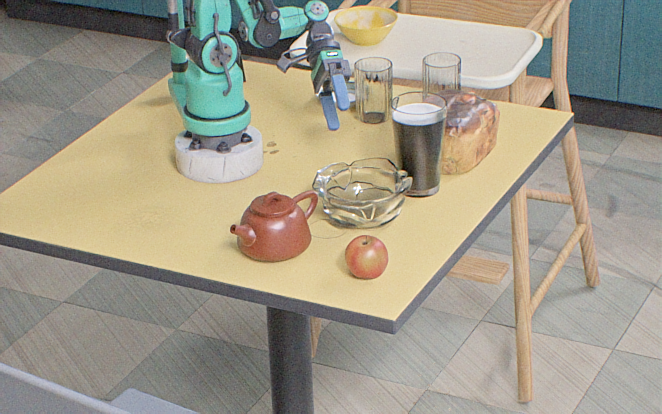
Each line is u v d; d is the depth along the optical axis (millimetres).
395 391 3496
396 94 2963
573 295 3797
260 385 3539
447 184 2652
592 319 3704
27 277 3987
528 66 4490
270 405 3472
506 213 4152
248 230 2435
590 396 3446
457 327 3703
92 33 5333
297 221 2441
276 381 2929
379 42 3163
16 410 2186
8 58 5184
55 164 2781
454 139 2634
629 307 3741
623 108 4497
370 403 3462
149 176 2726
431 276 2404
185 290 3898
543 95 3417
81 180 2725
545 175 4323
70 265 4028
